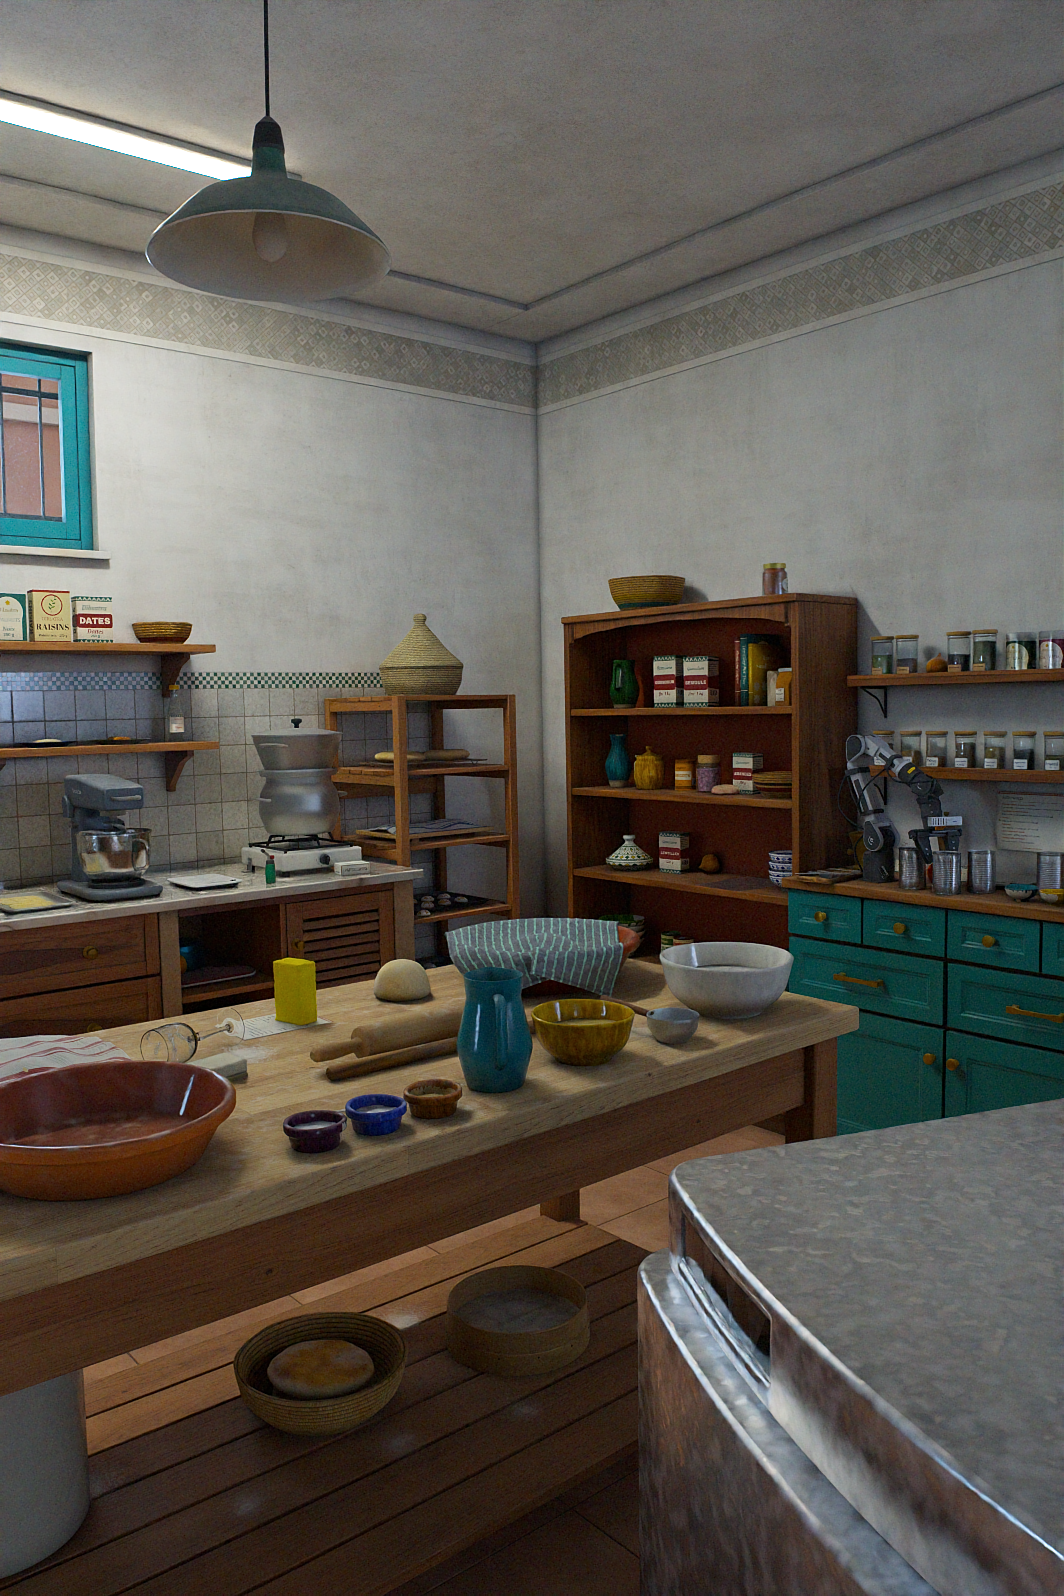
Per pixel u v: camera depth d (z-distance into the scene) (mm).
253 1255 1450
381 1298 2397
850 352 3767
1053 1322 807
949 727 3588
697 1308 1004
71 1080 1615
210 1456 1876
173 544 3972
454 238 3853
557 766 5011
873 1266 901
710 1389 899
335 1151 1516
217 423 4051
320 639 4354
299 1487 1797
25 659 3676
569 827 4496
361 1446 1901
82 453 3807
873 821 3425
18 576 3650
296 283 1976
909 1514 693
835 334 3806
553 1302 2355
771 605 3695
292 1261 1486
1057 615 3303
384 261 1856
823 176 3423
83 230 3633
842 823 3811
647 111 3027
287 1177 1432
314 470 4303
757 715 4151
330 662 4385
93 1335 1322
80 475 3807
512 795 4333
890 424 3674
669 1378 987
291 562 4262
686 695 4207
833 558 3874
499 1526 1723
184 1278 1392
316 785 3868
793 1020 2102
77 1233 1278
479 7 2545
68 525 3795
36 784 3714
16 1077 1740
